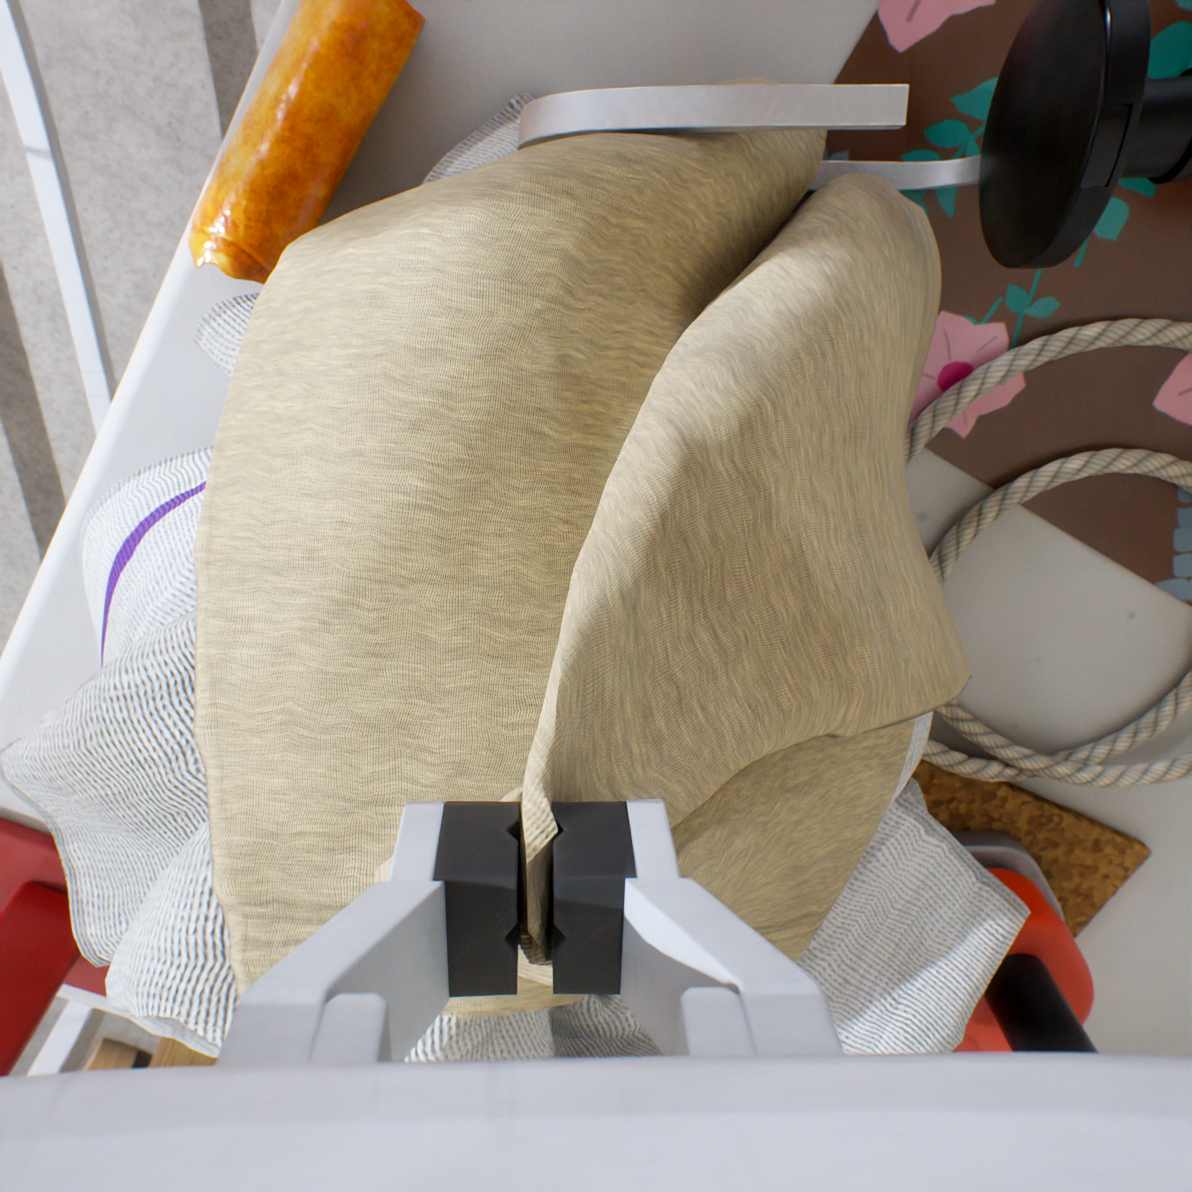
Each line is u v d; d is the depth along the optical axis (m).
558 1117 0.069
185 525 0.217
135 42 0.905
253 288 0.282
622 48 0.265
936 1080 0.073
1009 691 0.357
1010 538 0.332
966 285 0.296
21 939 0.325
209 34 0.906
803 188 0.240
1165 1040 0.435
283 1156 0.066
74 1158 0.066
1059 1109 0.071
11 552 1.086
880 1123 0.069
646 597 0.141
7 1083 0.073
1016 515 0.329
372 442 0.189
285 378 0.196
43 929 0.332
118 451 0.297
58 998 1.340
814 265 0.209
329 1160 0.066
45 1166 0.066
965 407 0.304
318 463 0.192
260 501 0.195
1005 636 0.347
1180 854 0.394
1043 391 0.311
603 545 0.146
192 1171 0.065
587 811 0.118
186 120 0.931
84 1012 0.790
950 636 0.229
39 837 0.345
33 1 0.890
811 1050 0.084
